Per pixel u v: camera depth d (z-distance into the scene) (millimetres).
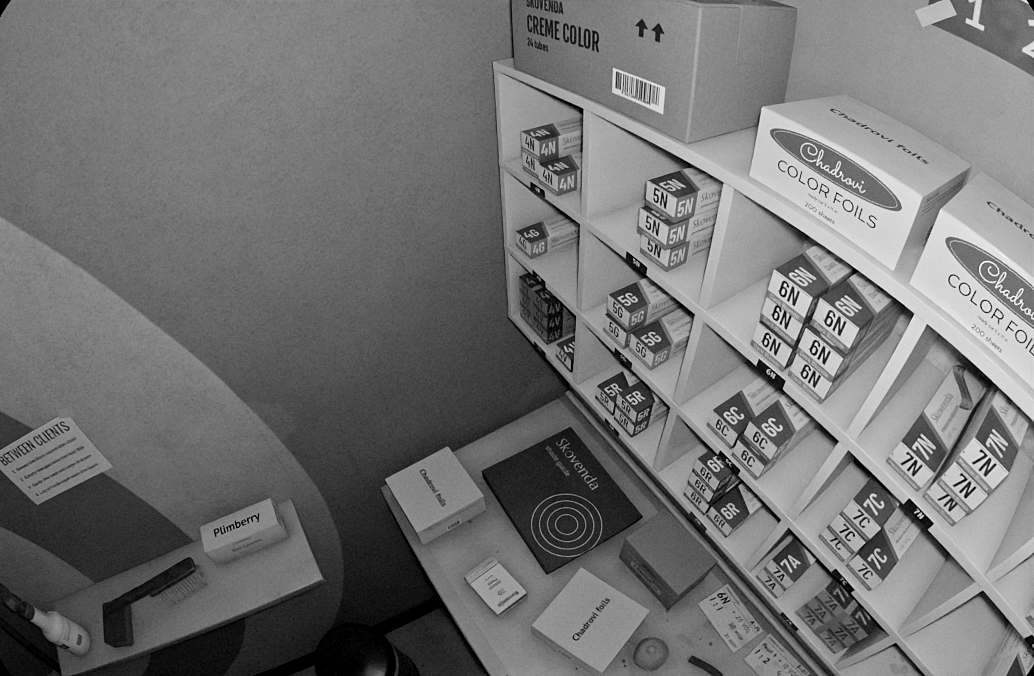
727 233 433
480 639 862
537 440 1179
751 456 514
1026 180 273
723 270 466
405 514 996
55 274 491
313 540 1121
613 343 673
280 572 871
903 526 426
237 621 1161
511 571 961
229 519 882
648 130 455
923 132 353
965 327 260
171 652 1088
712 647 818
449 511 992
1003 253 217
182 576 790
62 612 725
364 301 822
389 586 1459
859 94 397
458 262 880
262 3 469
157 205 541
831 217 334
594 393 805
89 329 563
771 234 480
